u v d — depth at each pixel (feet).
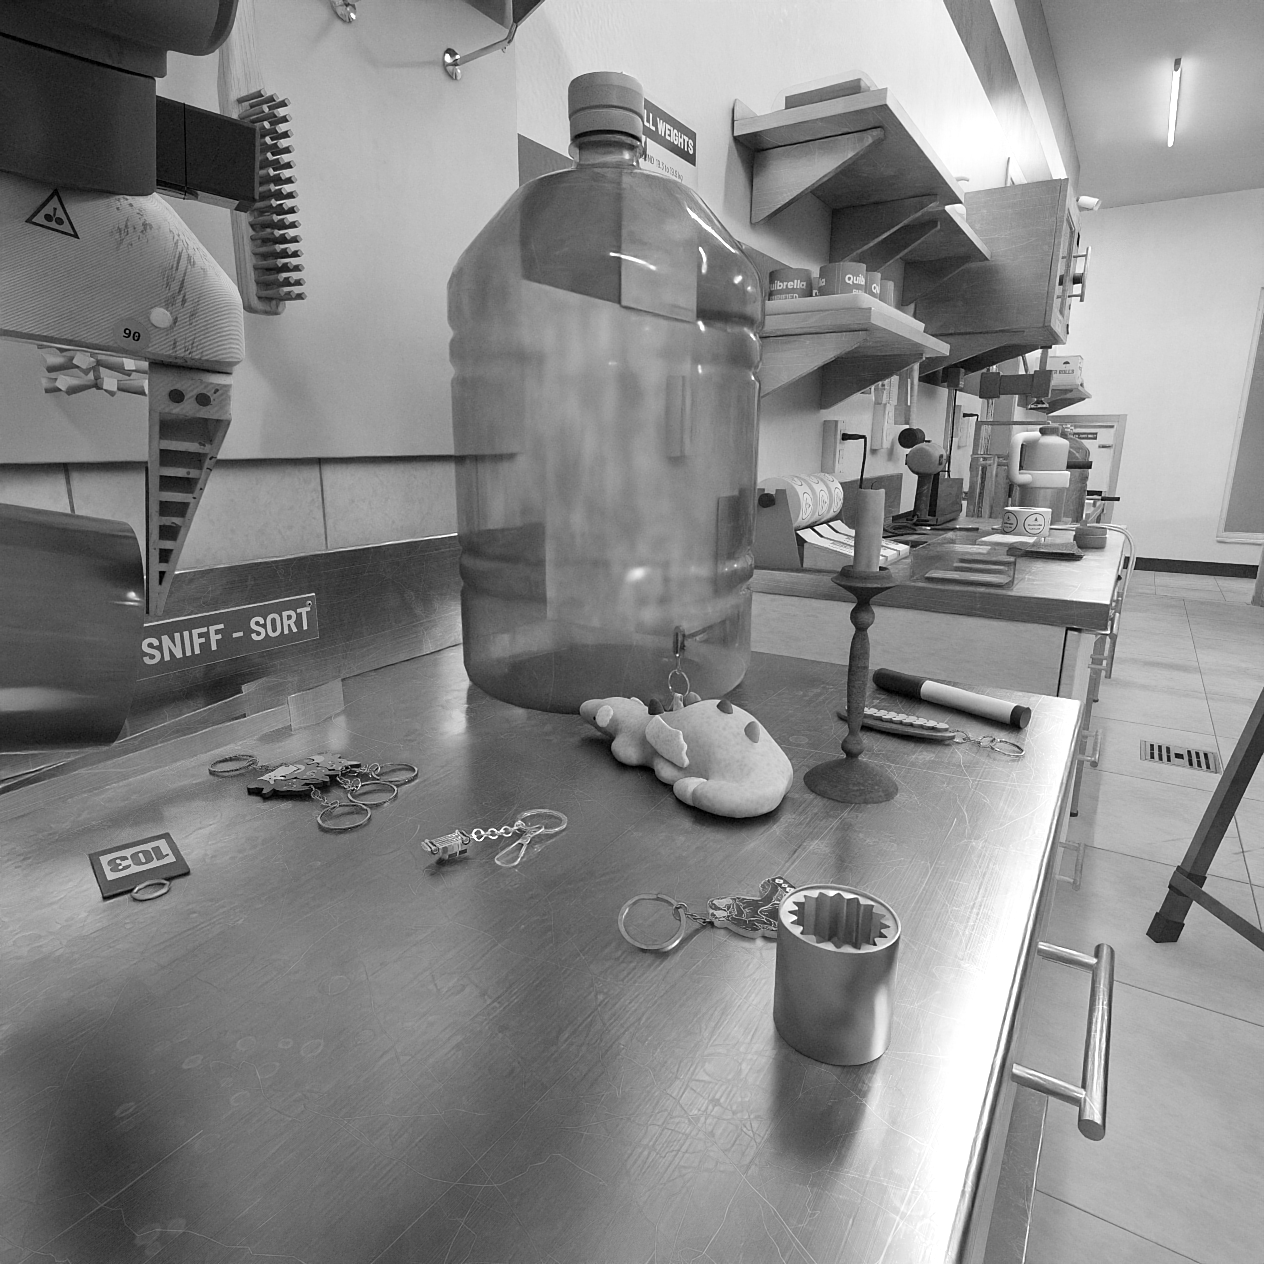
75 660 0.911
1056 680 3.802
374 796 1.638
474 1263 0.717
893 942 0.927
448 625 2.776
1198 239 20.009
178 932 1.190
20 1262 0.720
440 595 2.725
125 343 0.776
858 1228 0.751
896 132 4.070
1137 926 5.937
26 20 0.616
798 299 4.177
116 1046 0.969
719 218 4.146
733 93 4.102
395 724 2.047
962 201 5.264
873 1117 0.872
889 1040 0.973
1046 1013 5.034
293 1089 0.906
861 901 1.015
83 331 0.758
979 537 5.981
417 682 2.397
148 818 1.542
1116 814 7.701
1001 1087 0.931
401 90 2.344
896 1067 0.941
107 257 0.736
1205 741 9.578
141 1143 0.838
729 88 4.060
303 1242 0.736
